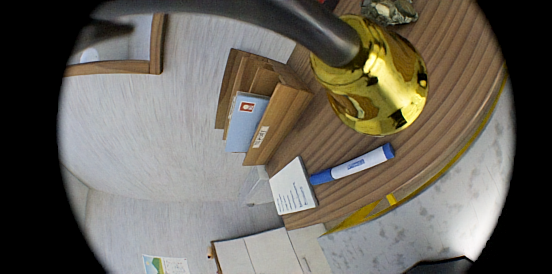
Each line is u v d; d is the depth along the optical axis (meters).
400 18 0.078
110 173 0.292
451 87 0.058
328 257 0.231
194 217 0.815
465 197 0.051
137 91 0.201
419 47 0.081
